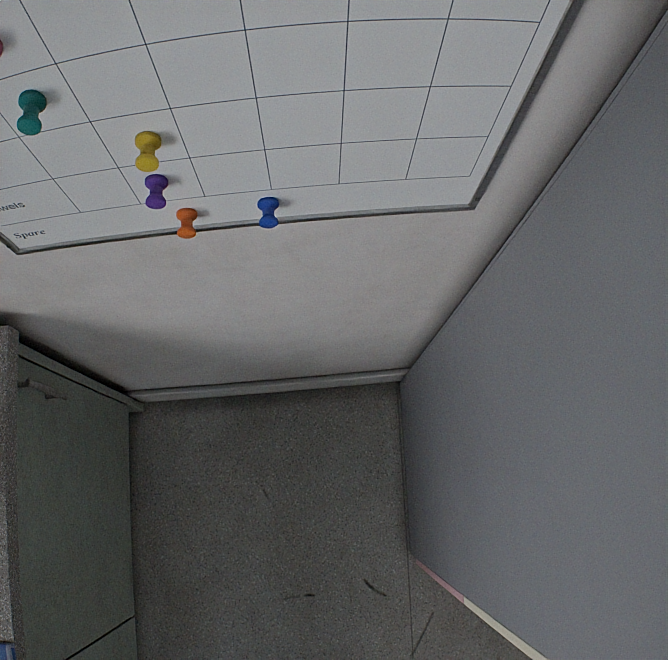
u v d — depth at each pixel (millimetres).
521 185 629
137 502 1696
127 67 373
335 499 1707
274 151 502
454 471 1077
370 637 1634
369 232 726
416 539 1559
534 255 629
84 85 382
